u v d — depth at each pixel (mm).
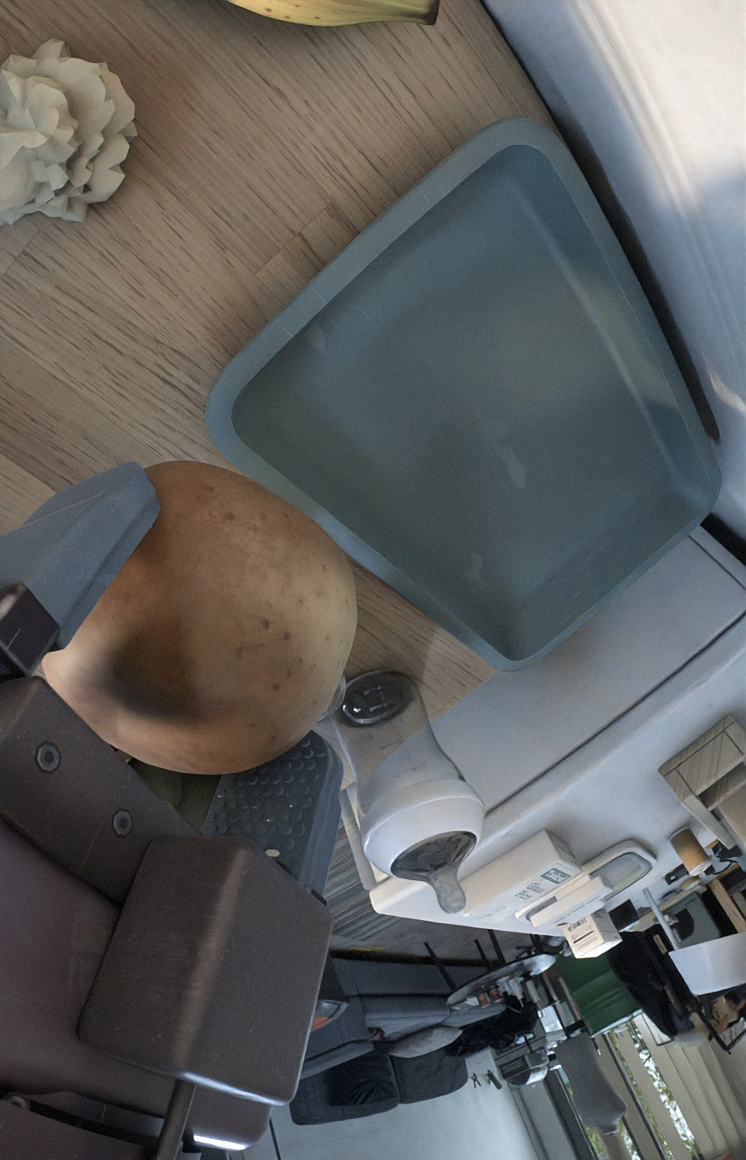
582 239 225
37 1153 54
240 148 189
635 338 262
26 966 66
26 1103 58
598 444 319
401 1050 3300
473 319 255
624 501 352
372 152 203
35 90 133
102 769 88
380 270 230
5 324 199
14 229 180
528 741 443
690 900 1740
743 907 2226
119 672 134
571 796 417
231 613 132
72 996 71
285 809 163
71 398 226
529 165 204
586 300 262
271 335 209
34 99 134
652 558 352
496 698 480
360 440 276
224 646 132
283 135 190
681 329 274
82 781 84
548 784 416
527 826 425
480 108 201
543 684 459
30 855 73
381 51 179
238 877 82
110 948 78
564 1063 3640
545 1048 4039
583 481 332
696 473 330
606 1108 3244
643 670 412
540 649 371
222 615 131
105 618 131
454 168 189
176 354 230
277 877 89
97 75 139
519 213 230
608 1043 4472
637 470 340
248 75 173
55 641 93
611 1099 3282
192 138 182
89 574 101
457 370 269
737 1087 3556
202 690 135
